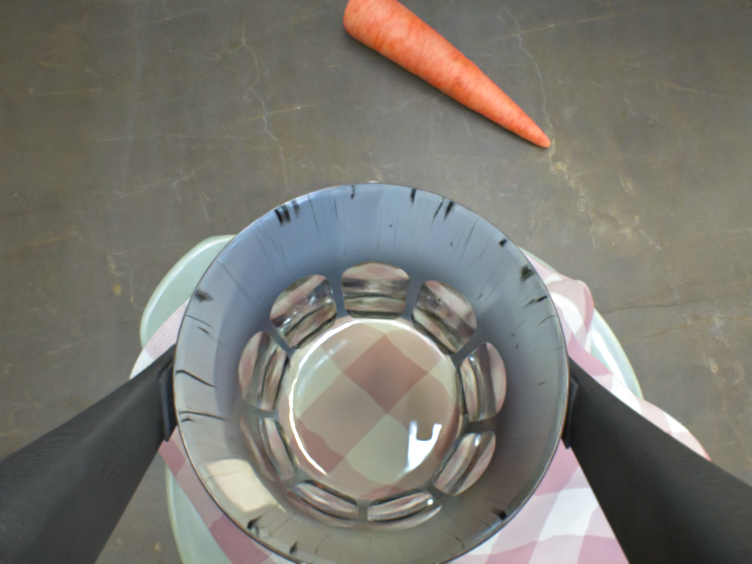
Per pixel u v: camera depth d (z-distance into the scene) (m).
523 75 0.415
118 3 0.428
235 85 0.416
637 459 0.099
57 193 0.405
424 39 0.387
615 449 0.107
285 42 0.421
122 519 0.368
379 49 0.398
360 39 0.400
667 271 0.390
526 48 0.418
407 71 0.416
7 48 0.423
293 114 0.412
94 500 0.097
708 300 0.386
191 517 0.286
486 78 0.393
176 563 0.364
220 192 0.403
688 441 0.274
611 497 0.108
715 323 0.384
